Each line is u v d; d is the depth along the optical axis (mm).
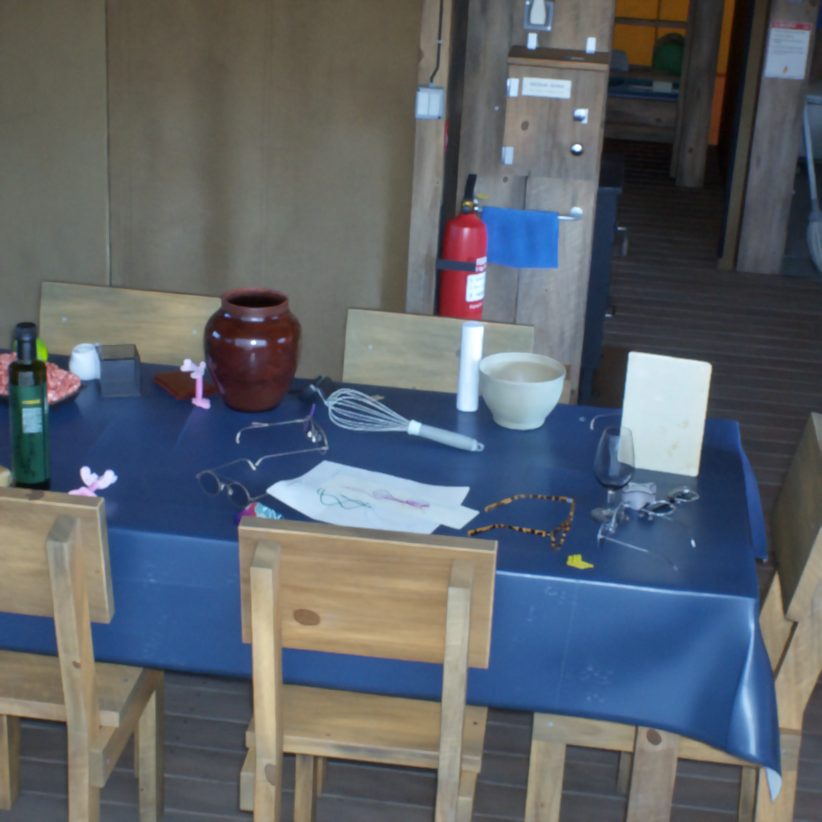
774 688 2550
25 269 4280
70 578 2487
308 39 3955
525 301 4234
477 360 3140
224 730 3516
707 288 6582
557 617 2587
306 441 3005
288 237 4145
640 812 2800
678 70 8316
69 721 2650
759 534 3273
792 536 2853
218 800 3287
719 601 2545
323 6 3916
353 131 4022
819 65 8500
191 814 3249
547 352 4276
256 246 4157
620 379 5577
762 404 5442
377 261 4130
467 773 2665
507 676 2639
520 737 3551
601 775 3437
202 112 4064
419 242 4063
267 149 4068
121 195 4155
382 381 3409
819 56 8484
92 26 4008
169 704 3598
